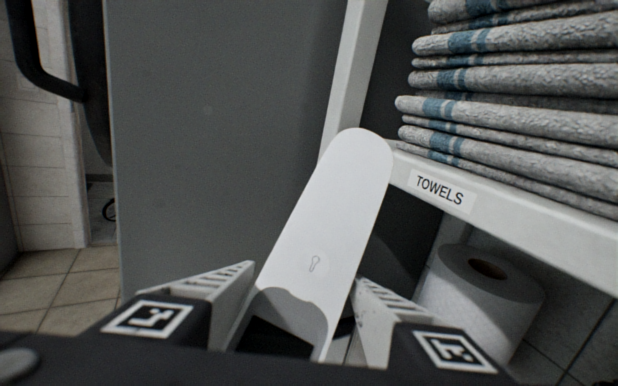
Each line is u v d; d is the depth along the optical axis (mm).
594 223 114
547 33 143
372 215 126
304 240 117
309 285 110
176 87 264
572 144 135
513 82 161
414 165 193
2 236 1585
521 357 426
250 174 331
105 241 2024
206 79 273
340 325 533
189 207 313
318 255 115
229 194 329
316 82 325
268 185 347
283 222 379
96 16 274
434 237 570
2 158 1565
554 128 137
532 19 155
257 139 319
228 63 276
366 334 92
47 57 1494
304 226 119
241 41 274
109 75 239
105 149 366
